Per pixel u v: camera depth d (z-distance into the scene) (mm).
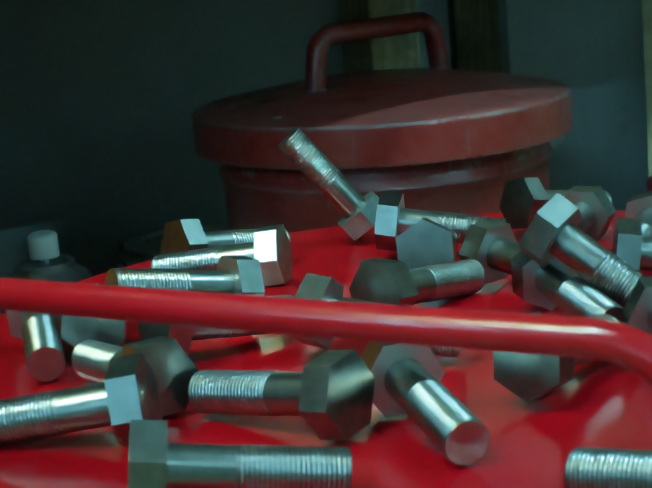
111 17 1018
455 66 1176
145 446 263
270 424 322
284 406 310
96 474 297
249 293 397
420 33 1152
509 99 771
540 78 856
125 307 249
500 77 831
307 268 477
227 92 1074
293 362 370
